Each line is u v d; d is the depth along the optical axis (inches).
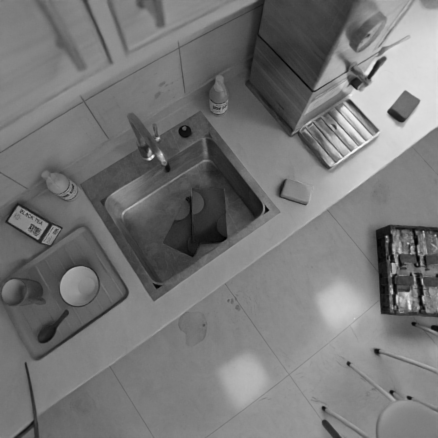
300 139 38.77
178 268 40.84
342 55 26.86
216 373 62.27
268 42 31.74
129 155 38.08
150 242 41.78
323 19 23.84
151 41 12.99
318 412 60.17
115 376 62.02
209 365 62.68
